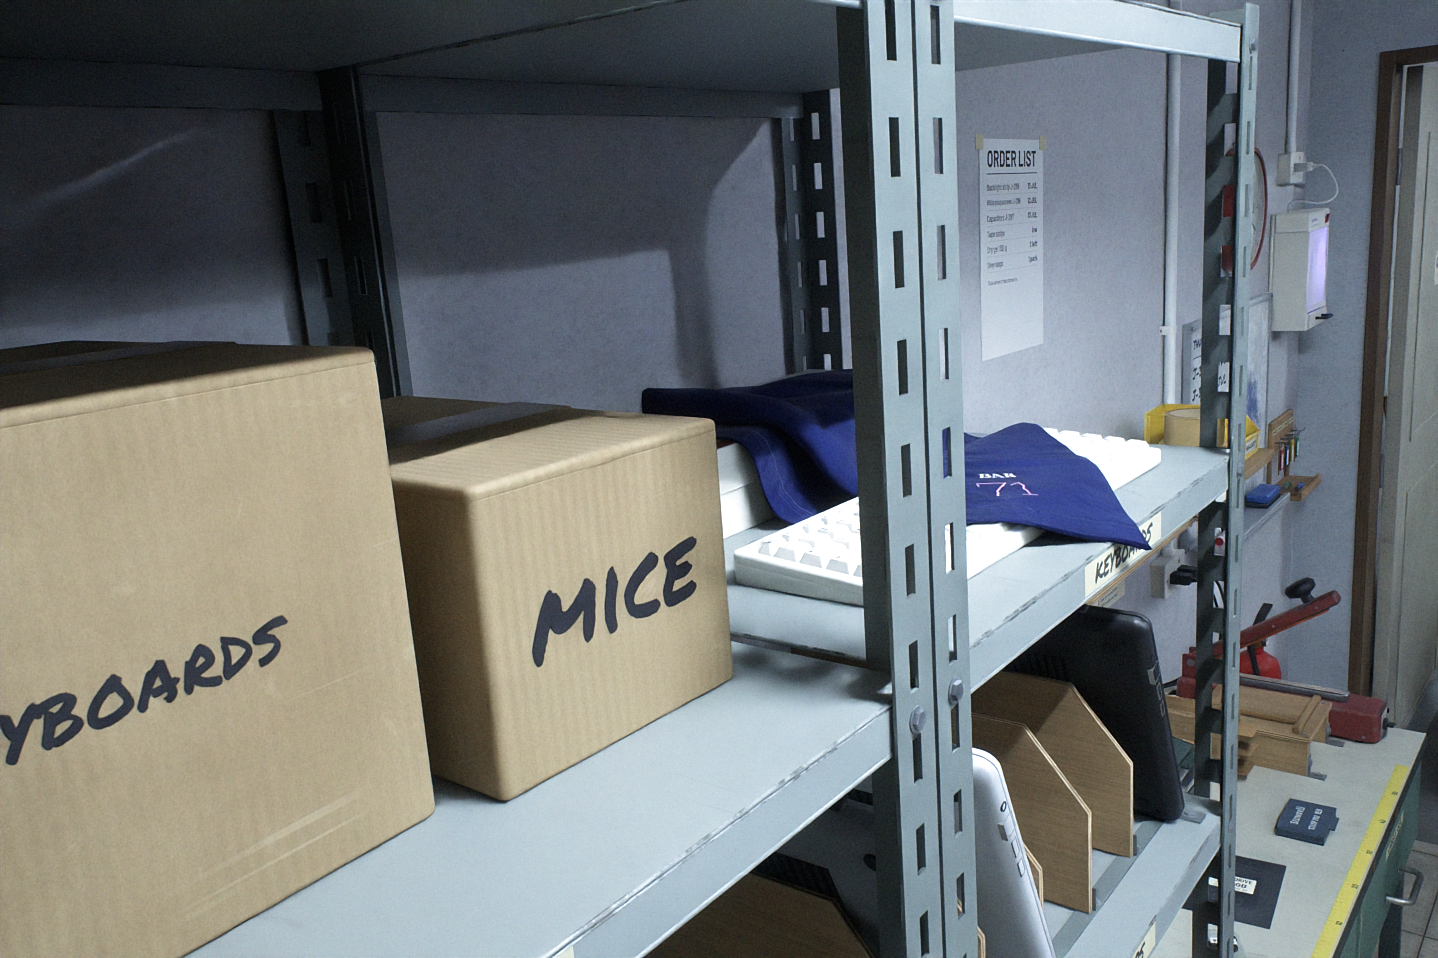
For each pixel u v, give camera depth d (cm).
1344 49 293.1
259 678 43.8
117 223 72.3
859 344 59.7
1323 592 323.4
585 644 54.4
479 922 43.3
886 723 58.9
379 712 48.3
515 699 51.5
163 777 41.2
